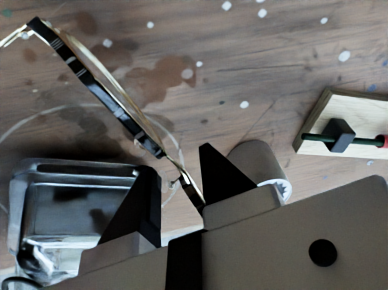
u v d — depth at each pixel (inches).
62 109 10.69
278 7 10.07
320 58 11.58
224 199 4.78
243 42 10.56
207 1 9.50
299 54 11.29
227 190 4.94
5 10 8.53
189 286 3.55
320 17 10.58
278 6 10.05
